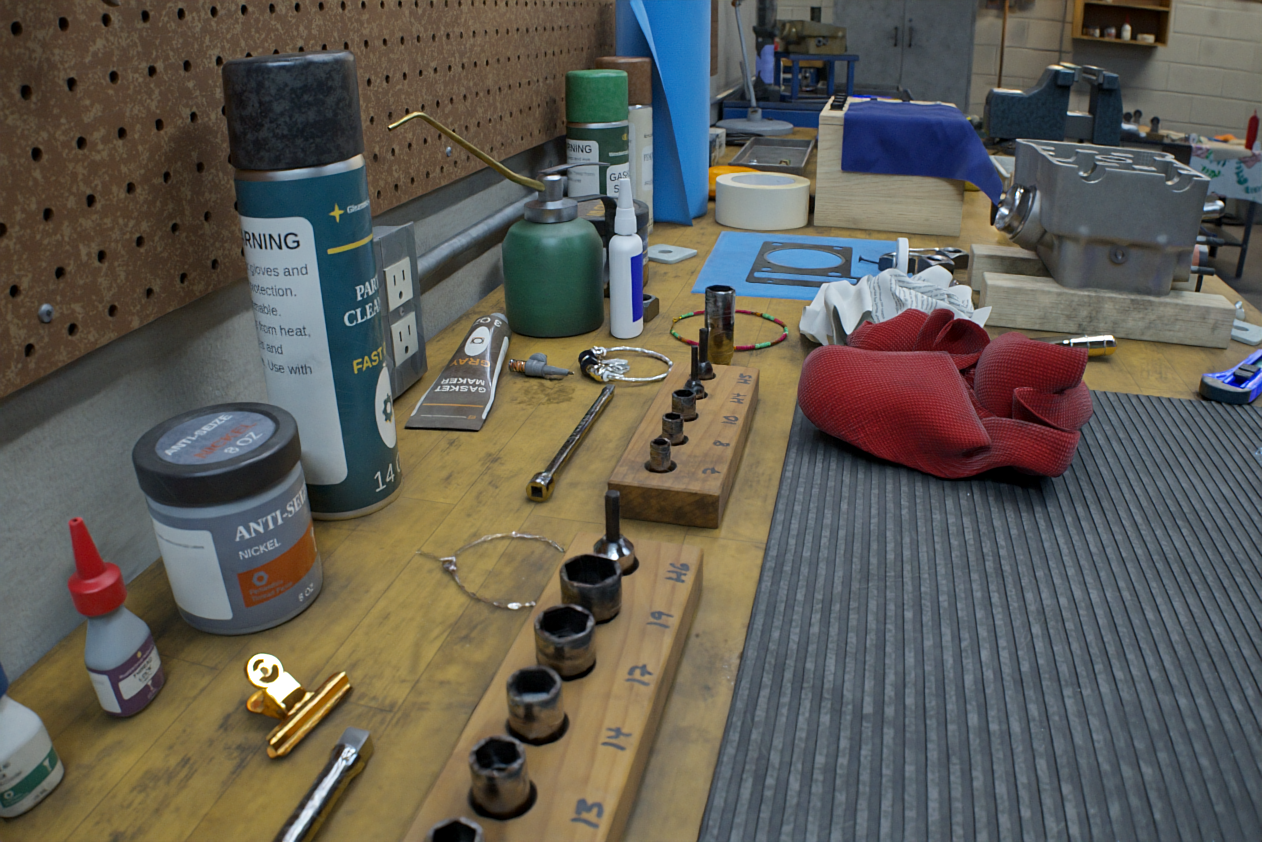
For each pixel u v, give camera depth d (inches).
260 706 13.19
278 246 15.96
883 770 11.89
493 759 10.86
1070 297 28.16
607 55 43.06
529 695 12.07
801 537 17.53
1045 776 11.57
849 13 216.13
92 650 12.34
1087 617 14.78
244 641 14.73
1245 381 23.90
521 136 33.44
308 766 12.18
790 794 11.58
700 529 18.08
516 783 10.31
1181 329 27.56
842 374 20.47
